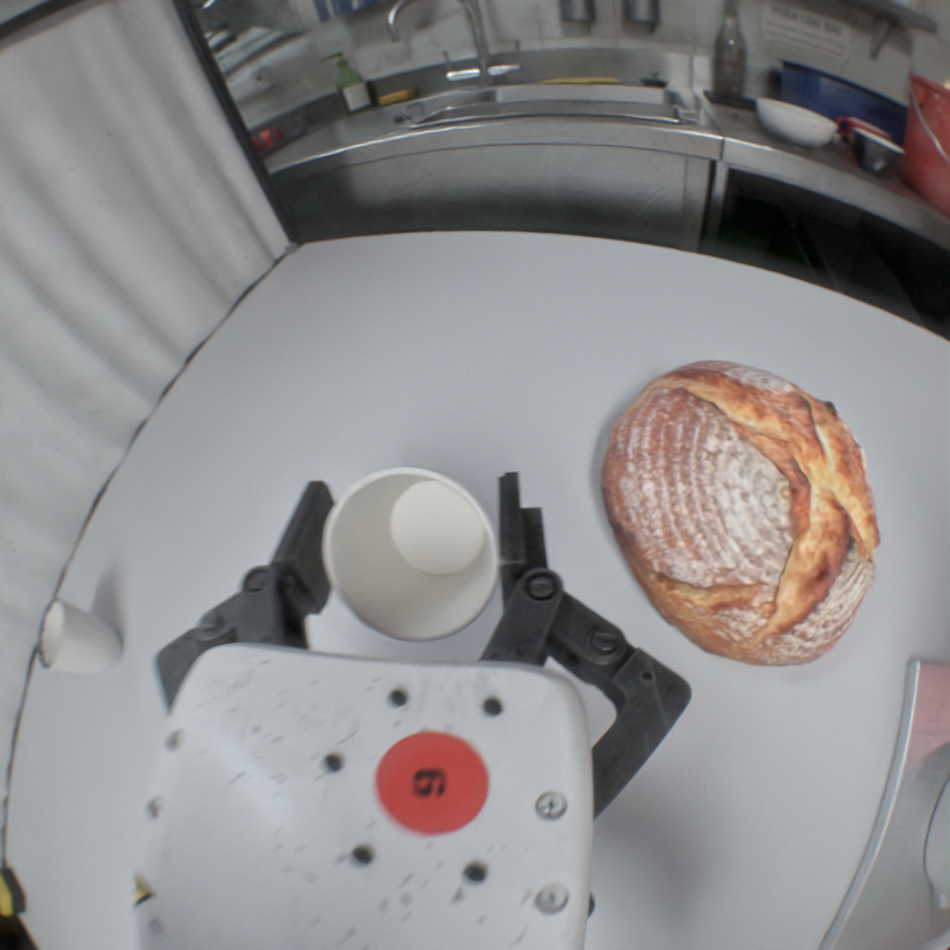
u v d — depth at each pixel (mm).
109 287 382
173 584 333
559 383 367
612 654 85
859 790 127
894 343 310
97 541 392
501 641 87
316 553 126
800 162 313
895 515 223
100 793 206
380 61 795
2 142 131
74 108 198
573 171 496
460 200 611
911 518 216
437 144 518
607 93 661
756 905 107
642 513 219
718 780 175
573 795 52
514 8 575
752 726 188
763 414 190
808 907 86
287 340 501
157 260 437
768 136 358
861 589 150
